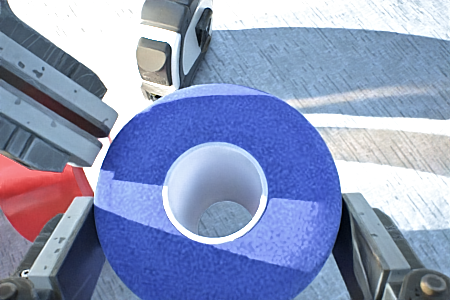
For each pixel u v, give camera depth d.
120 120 0.326
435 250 0.276
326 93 0.328
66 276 0.082
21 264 0.084
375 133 0.313
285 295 0.092
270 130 0.108
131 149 0.108
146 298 0.094
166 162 0.105
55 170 0.090
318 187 0.101
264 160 0.104
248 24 0.359
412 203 0.290
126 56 0.351
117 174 0.105
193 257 0.096
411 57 0.340
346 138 0.312
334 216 0.099
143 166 0.105
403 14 0.359
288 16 0.361
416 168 0.300
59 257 0.081
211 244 0.097
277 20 0.360
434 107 0.320
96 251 0.104
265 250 0.096
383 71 0.335
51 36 0.365
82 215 0.097
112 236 0.099
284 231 0.097
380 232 0.090
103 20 0.369
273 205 0.100
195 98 0.113
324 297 0.267
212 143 0.107
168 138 0.108
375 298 0.082
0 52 0.078
